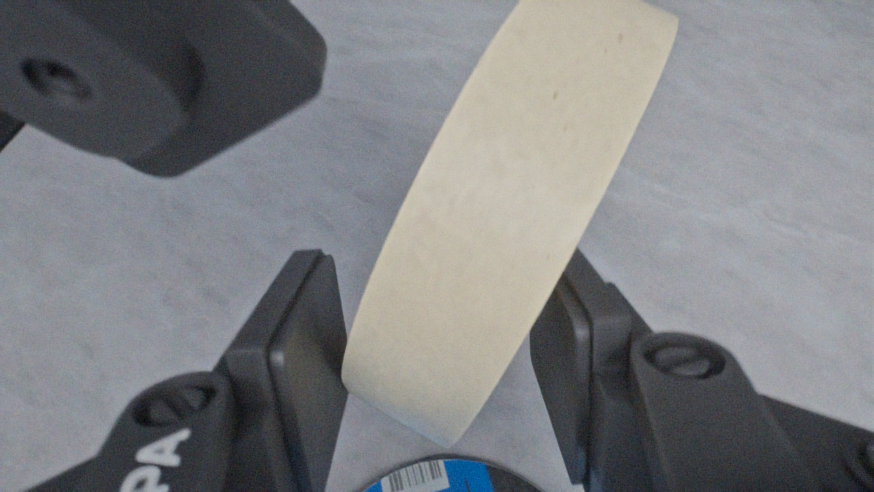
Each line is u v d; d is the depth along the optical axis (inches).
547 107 2.98
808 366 8.94
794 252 10.04
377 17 12.94
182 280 9.32
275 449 2.69
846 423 2.25
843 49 12.94
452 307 3.09
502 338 3.06
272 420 2.68
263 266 9.51
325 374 3.53
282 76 2.14
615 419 2.54
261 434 2.53
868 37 13.19
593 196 2.89
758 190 10.73
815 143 11.40
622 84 3.06
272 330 2.79
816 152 11.28
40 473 7.74
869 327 9.33
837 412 8.57
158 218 9.93
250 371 2.67
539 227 2.91
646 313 9.31
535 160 2.93
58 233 9.70
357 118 11.31
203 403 2.45
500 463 8.02
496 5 13.31
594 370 2.74
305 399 3.02
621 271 9.71
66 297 9.10
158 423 2.34
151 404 2.52
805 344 9.13
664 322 9.24
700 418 2.04
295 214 10.08
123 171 10.43
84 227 9.78
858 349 9.12
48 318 8.90
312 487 3.01
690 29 13.11
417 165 10.75
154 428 2.24
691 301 9.46
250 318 2.95
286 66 2.09
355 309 9.17
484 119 2.97
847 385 8.80
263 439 2.55
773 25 13.30
